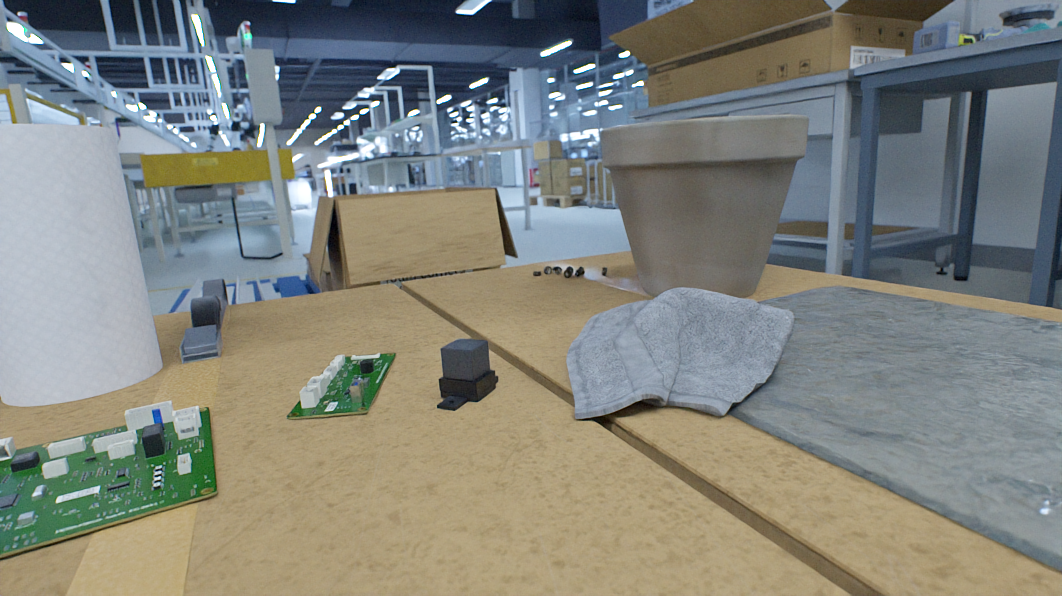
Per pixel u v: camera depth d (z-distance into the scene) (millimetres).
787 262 2853
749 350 439
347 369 515
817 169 3147
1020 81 1853
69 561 270
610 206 6966
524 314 687
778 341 437
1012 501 272
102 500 315
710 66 2469
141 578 254
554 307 713
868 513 271
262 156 4249
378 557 261
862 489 290
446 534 275
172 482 331
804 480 302
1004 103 2324
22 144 440
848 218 3024
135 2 7659
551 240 4277
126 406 464
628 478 315
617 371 438
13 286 453
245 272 3582
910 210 2729
